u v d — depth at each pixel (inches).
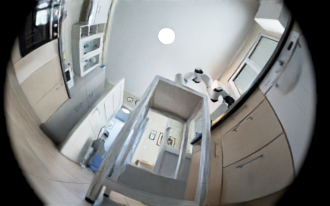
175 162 46.45
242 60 66.75
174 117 42.29
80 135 55.91
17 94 15.67
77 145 53.91
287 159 6.57
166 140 52.92
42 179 3.56
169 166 44.18
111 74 134.46
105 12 61.06
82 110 89.44
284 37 11.02
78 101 78.24
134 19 84.53
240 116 27.42
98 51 84.65
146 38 95.07
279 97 14.02
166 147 50.06
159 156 45.62
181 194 13.85
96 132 79.58
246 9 48.47
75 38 54.70
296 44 6.54
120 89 101.45
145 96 26.57
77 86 74.66
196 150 43.33
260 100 21.02
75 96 71.66
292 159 5.46
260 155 13.22
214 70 96.32
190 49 91.27
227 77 83.90
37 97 30.42
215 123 37.55
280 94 13.83
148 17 81.08
